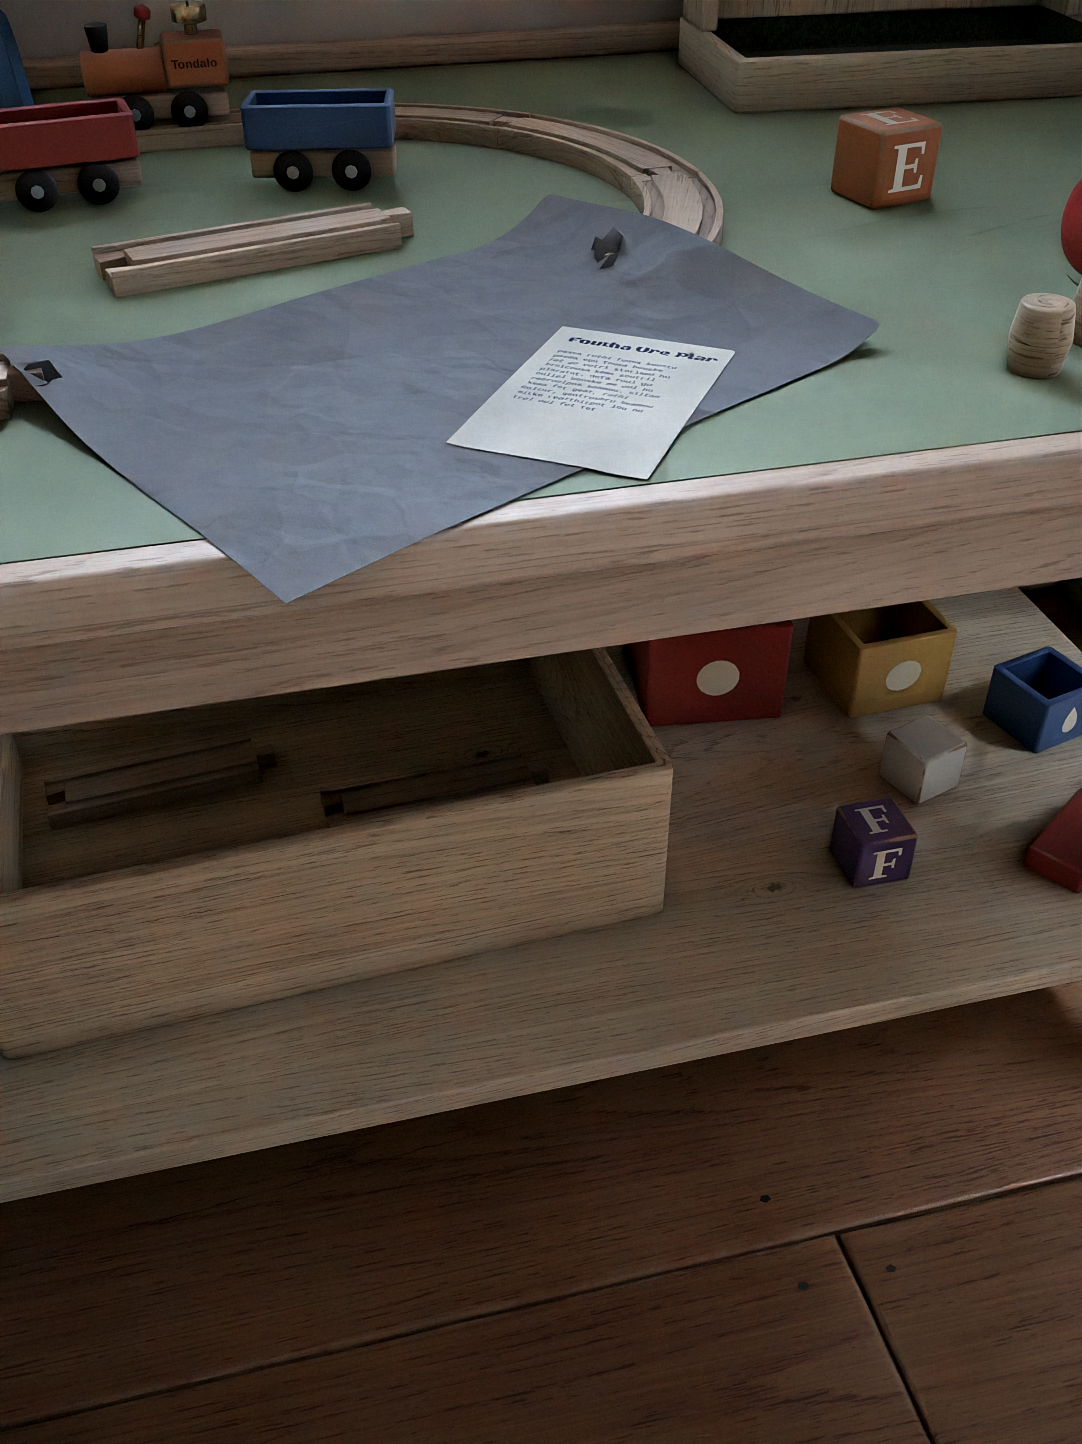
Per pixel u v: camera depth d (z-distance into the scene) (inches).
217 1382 30.71
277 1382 30.69
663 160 29.22
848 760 37.85
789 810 36.19
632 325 22.82
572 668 36.15
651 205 27.10
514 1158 35.30
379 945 30.95
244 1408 30.23
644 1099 36.74
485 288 24.32
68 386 20.37
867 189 27.75
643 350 21.95
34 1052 29.79
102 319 23.37
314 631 20.00
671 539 18.38
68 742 37.82
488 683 40.35
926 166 27.77
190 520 17.66
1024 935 32.53
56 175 28.03
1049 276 24.72
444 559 17.72
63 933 27.99
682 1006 30.86
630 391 20.68
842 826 33.77
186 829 35.30
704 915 33.13
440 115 32.41
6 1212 34.16
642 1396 30.38
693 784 37.07
